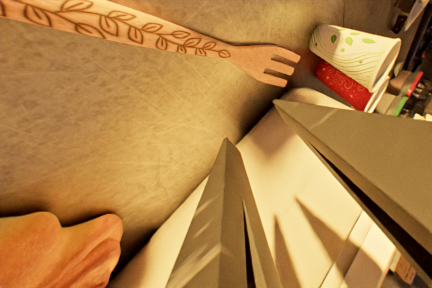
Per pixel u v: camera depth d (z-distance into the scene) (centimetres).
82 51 11.2
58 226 12.9
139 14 11.6
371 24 46.7
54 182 13.0
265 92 26.4
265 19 20.7
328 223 15.8
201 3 15.1
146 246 20.4
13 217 11.7
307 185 18.4
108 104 13.4
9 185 11.4
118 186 16.5
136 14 11.4
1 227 10.8
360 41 23.4
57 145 12.2
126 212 18.2
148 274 18.1
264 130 24.8
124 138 15.1
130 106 14.5
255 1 18.7
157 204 20.6
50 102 11.2
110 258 15.3
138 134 15.8
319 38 27.6
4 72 9.5
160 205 21.0
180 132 18.8
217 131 22.7
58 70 10.9
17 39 9.4
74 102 12.0
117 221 16.5
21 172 11.5
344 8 32.9
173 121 17.7
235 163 5.9
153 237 20.9
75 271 13.2
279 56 25.3
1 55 9.2
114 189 16.3
